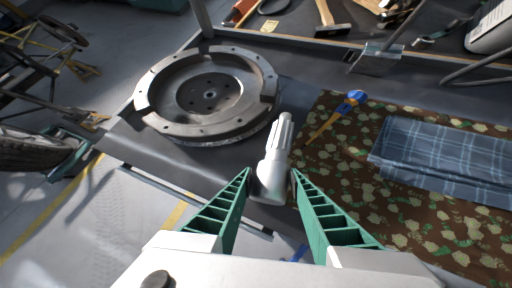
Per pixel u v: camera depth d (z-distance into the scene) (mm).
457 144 270
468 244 223
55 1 2768
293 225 258
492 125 284
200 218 82
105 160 1353
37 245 1134
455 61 322
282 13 545
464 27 428
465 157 260
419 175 261
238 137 308
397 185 262
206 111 340
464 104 306
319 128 320
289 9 550
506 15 328
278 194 137
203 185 302
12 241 1167
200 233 70
